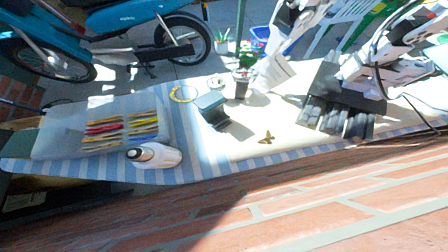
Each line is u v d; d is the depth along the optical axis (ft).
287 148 0.850
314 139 0.878
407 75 0.734
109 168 0.805
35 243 1.062
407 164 1.009
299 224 0.517
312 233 0.456
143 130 0.880
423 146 1.549
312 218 0.539
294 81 1.135
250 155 0.829
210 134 0.909
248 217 0.686
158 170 0.798
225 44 5.094
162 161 0.596
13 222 1.374
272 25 0.590
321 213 0.561
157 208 1.358
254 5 7.749
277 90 1.088
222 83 0.850
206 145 0.872
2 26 4.397
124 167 0.807
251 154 0.832
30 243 1.097
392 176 0.823
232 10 7.466
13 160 0.830
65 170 0.800
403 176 0.784
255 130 0.914
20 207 2.387
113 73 5.075
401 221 0.419
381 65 0.677
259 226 0.568
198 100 0.607
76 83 4.834
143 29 6.558
